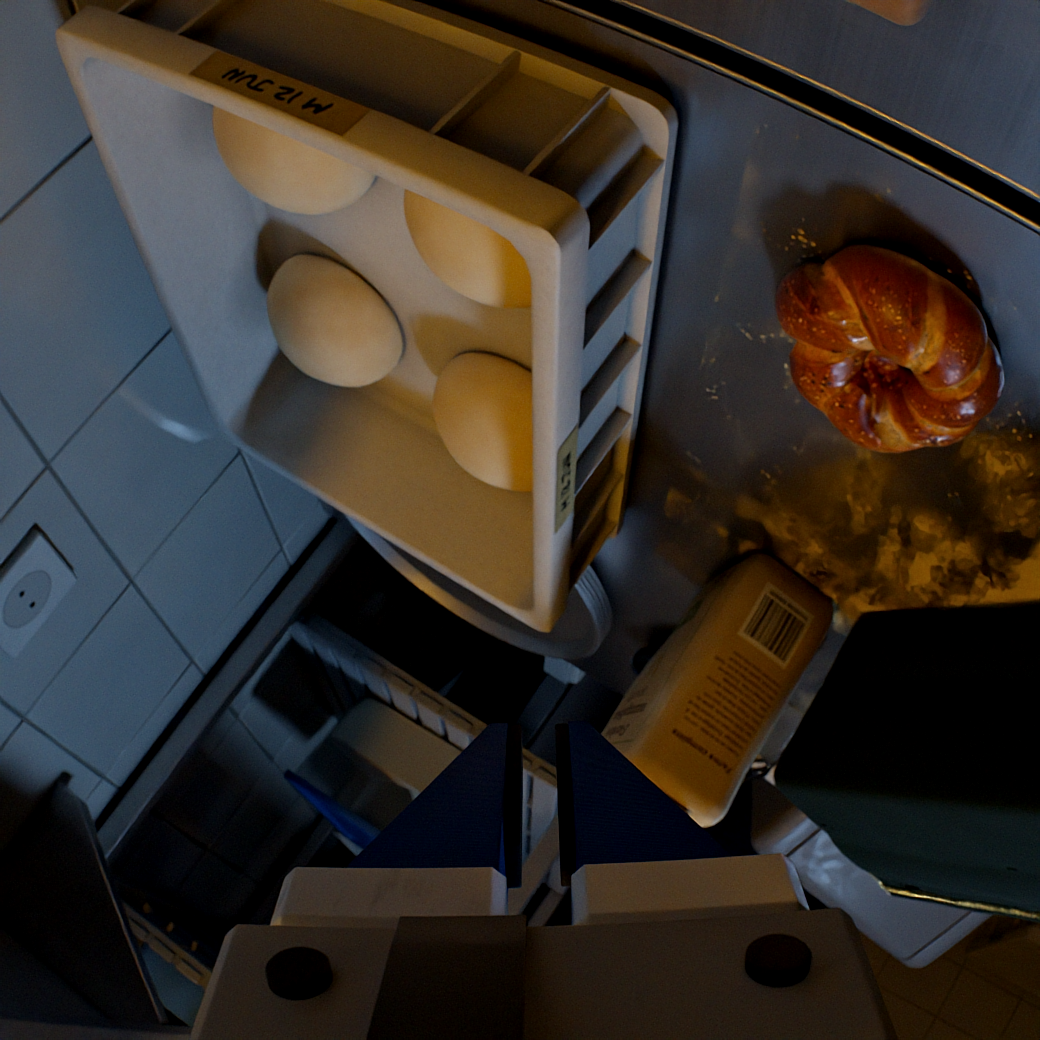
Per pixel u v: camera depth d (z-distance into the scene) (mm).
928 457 532
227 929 1553
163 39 464
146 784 1086
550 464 549
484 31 458
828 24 367
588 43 444
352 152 429
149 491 874
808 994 89
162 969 1219
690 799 632
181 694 1113
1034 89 334
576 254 423
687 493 703
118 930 898
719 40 403
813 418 565
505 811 146
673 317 568
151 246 628
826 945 95
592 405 562
